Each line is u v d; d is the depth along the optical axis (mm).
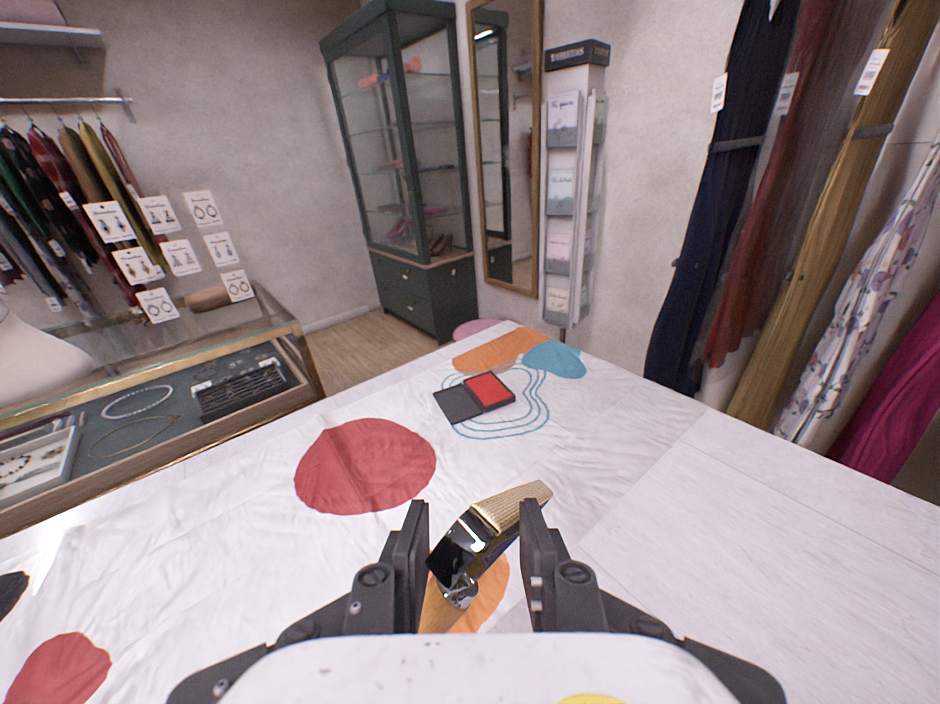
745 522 468
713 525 468
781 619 375
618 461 570
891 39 632
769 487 509
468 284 2632
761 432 600
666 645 74
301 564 466
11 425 627
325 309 3076
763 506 485
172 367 749
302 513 533
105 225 695
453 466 589
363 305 3290
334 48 2188
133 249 740
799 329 1018
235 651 388
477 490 544
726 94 839
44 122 1815
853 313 778
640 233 1589
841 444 1143
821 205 776
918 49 757
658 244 1547
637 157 1480
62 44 1744
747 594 397
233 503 559
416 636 77
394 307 2999
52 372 666
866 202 1037
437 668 68
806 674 336
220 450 668
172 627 414
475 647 73
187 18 2002
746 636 365
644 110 1395
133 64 1935
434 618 174
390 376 841
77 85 1841
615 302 1820
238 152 2345
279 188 2559
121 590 456
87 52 1825
